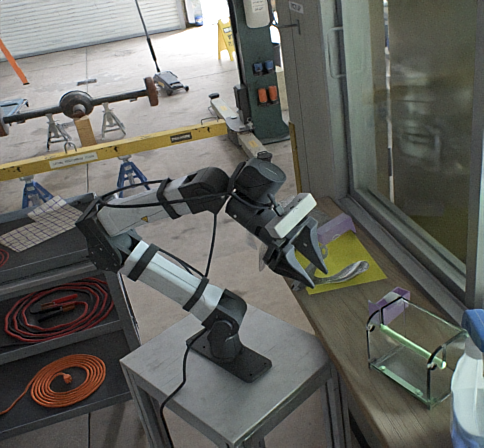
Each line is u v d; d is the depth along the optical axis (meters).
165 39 10.487
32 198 4.264
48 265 1.944
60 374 2.497
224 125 4.398
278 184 0.948
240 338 1.255
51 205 2.367
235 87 5.006
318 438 2.166
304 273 0.985
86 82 8.222
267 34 4.669
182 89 6.966
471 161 0.977
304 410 2.296
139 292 3.219
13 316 2.302
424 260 1.261
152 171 4.813
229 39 8.064
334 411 1.238
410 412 0.948
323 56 1.433
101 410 2.454
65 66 9.532
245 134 4.933
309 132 1.719
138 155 5.209
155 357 1.239
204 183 0.965
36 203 4.377
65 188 4.752
